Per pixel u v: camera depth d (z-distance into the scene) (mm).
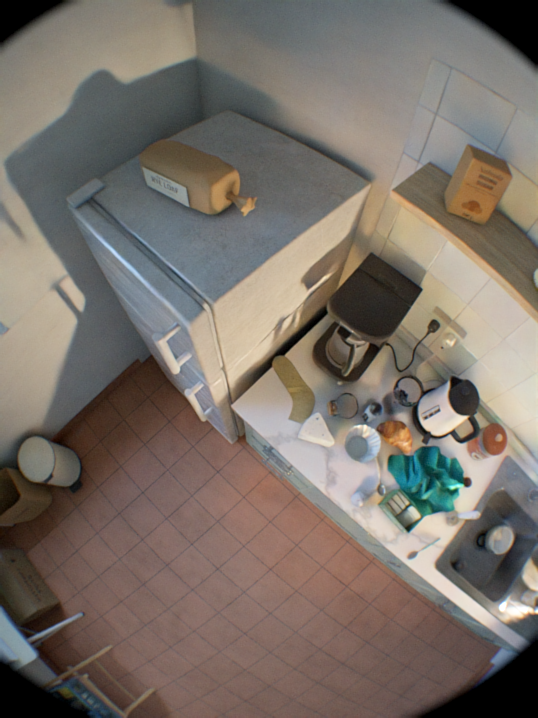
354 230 1005
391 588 1657
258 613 1620
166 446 2004
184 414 2080
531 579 868
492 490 1034
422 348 1200
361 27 512
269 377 1210
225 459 1981
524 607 817
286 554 1767
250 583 1697
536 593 773
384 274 976
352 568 1723
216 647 1520
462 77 456
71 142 867
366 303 937
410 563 955
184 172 701
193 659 1476
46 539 1735
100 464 1949
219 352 921
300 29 613
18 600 1310
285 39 669
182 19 738
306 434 1070
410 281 969
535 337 765
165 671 1424
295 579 1706
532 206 551
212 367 921
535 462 1017
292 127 935
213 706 1314
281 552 1772
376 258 997
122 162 1087
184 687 1376
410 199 623
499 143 514
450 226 600
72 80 691
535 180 502
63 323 1425
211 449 2002
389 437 1091
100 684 1321
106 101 840
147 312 949
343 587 1677
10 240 940
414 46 474
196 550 1771
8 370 1303
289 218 786
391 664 1423
